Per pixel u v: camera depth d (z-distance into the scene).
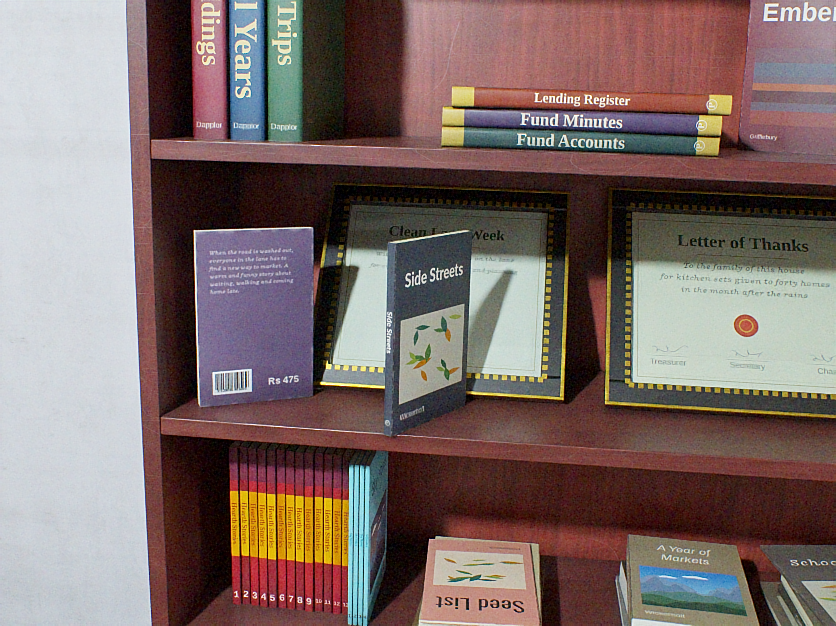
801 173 0.938
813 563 1.255
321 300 1.240
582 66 1.245
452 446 1.049
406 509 1.419
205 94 1.046
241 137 1.052
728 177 0.948
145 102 1.005
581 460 1.034
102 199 1.392
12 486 1.521
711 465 1.017
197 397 1.162
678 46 1.224
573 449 1.032
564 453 1.034
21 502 1.525
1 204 1.414
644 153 0.995
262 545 1.220
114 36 1.335
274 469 1.192
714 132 0.974
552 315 1.203
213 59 1.036
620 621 1.227
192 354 1.184
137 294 1.055
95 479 1.498
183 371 1.155
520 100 0.993
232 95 1.043
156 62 1.018
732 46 1.216
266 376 1.149
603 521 1.384
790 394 1.133
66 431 1.486
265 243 1.112
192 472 1.206
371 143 1.047
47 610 1.566
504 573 1.233
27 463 1.508
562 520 1.391
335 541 1.205
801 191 1.245
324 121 1.149
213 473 1.291
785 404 1.129
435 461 1.395
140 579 1.529
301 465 1.187
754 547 1.363
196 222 1.172
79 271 1.422
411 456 1.398
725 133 1.241
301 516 1.203
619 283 1.207
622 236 1.232
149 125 1.011
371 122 1.296
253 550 1.224
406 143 1.070
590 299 1.313
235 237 1.096
